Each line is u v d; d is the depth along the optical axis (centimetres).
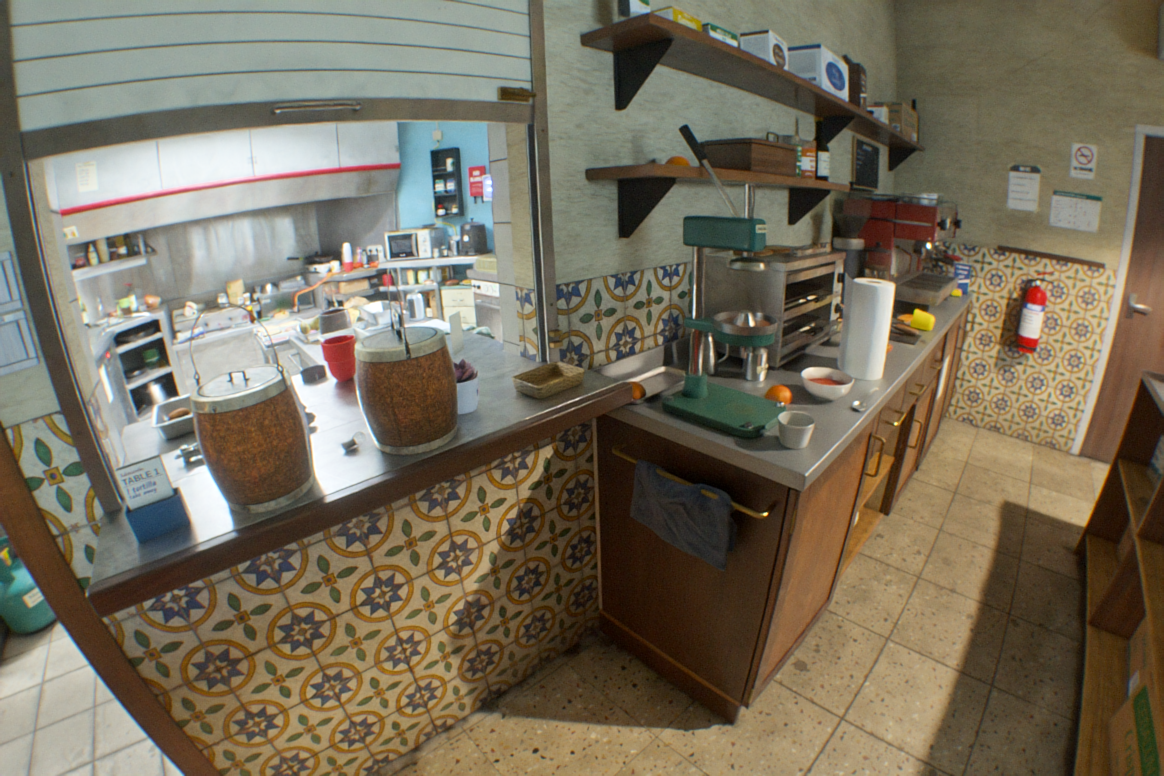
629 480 129.9
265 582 83.1
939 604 156.1
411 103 79.4
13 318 45.6
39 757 86.3
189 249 383.6
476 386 91.6
